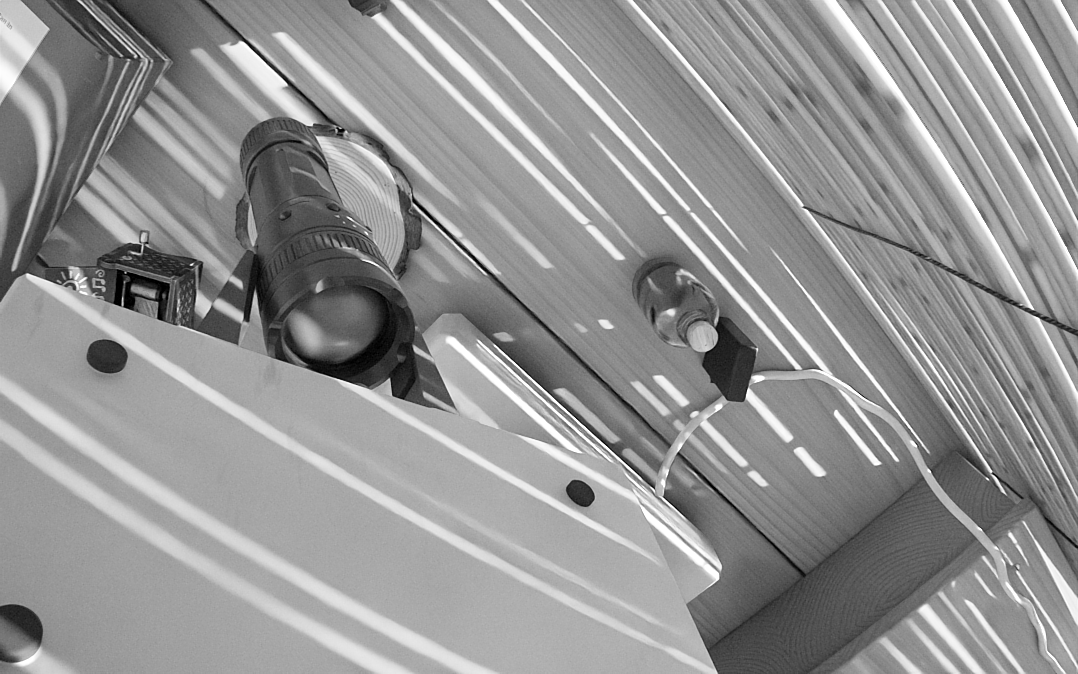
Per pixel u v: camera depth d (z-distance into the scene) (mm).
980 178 192
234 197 415
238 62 387
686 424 490
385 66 395
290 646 76
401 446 119
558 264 444
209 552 80
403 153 414
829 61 229
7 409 77
